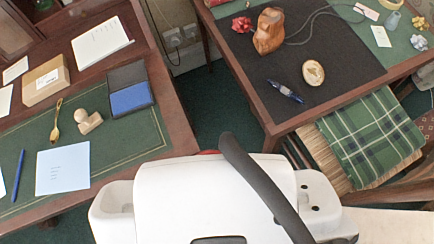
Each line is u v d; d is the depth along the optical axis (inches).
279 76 26.89
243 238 3.59
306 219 6.44
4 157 22.31
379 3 31.02
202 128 54.60
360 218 21.04
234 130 53.95
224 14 31.12
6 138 23.20
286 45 28.48
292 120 24.83
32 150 22.40
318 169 49.44
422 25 28.49
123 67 25.16
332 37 28.68
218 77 59.40
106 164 21.37
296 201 3.70
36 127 23.42
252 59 27.94
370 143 30.64
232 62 27.99
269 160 3.90
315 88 26.06
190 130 22.14
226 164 3.76
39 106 24.44
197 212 3.57
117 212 6.87
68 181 20.87
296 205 3.70
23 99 23.56
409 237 19.80
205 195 3.58
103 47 26.45
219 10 31.48
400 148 29.68
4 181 21.24
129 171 21.02
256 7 31.29
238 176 3.64
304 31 29.24
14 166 21.83
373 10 30.45
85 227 47.48
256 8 31.21
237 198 3.60
